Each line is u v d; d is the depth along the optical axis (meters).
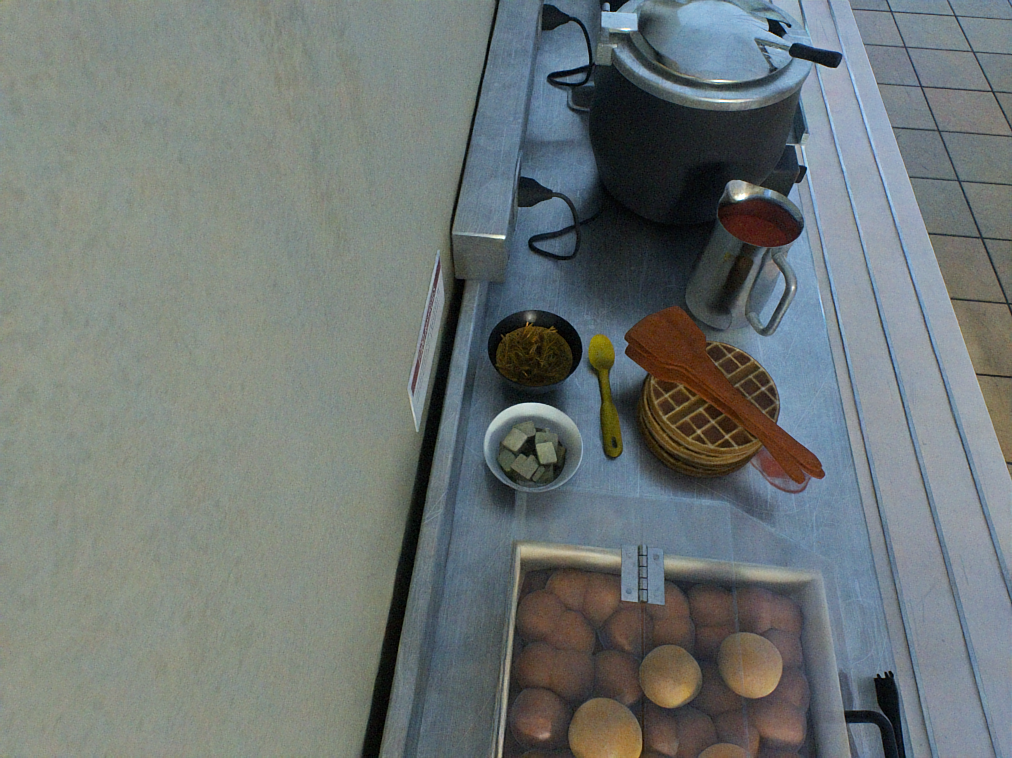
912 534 0.923
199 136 0.249
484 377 0.983
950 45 3.094
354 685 0.580
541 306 1.058
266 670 0.367
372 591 0.617
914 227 1.254
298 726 0.433
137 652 0.239
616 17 0.989
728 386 0.865
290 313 0.354
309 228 0.370
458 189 0.928
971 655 0.835
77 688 0.208
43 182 0.175
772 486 0.893
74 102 0.183
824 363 1.004
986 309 2.226
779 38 0.958
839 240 1.232
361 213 0.468
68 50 0.179
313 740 0.470
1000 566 0.898
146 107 0.215
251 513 0.328
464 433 0.901
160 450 0.242
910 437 1.007
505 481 0.846
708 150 0.977
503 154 0.947
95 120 0.192
